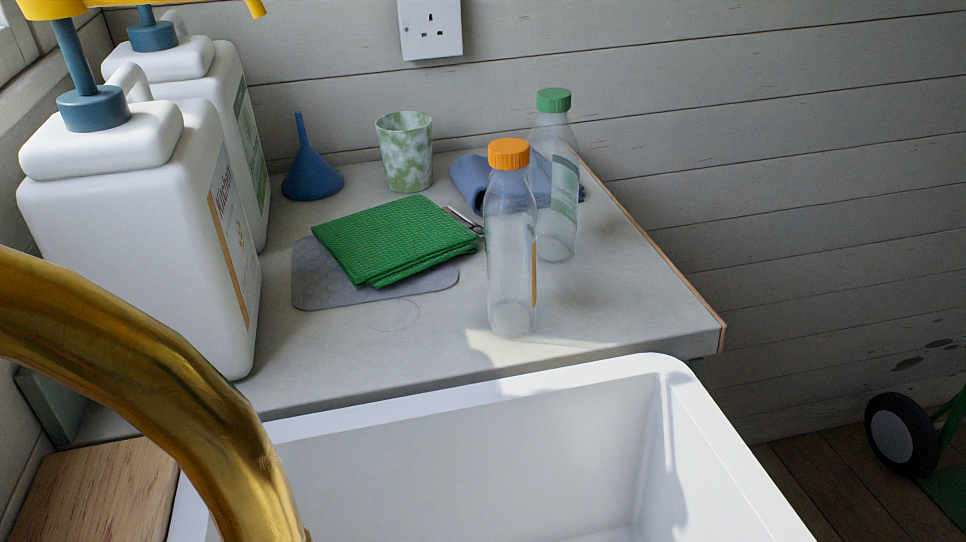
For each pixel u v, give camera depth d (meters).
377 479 0.596
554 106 0.669
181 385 0.154
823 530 1.452
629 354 0.643
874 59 1.125
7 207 0.543
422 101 0.992
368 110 0.982
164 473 0.512
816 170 1.228
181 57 0.664
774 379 1.536
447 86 0.988
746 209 1.242
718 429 0.539
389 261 0.734
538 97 0.675
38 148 0.466
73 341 0.139
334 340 0.657
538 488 0.653
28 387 0.516
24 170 0.471
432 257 0.747
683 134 1.123
